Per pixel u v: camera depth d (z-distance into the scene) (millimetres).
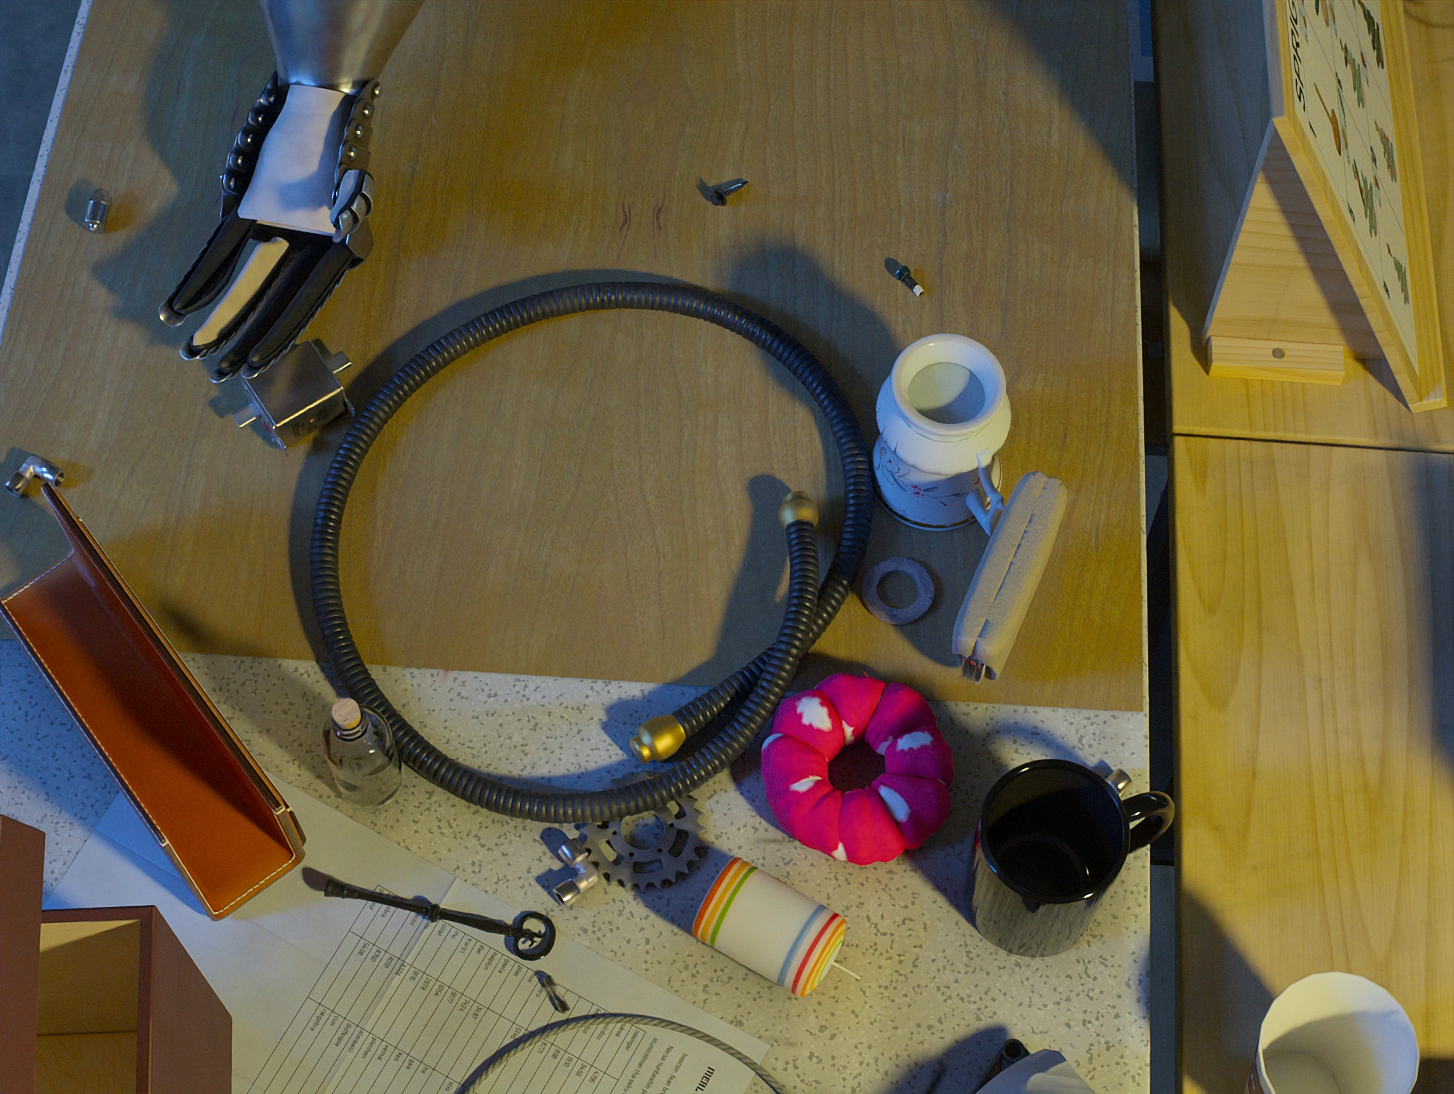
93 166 1520
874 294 1475
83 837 1306
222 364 1393
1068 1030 1260
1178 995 1320
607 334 1460
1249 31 1631
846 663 1359
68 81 1555
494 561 1387
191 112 1540
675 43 1567
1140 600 1378
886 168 1520
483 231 1496
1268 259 1413
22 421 1430
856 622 1371
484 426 1429
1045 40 1572
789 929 1234
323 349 1454
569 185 1512
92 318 1465
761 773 1328
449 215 1501
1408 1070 1186
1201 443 1475
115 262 1485
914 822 1282
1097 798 1240
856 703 1311
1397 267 1477
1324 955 1321
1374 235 1416
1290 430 1480
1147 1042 1257
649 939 1283
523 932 1278
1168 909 1931
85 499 1405
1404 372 1442
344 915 1287
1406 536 1446
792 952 1231
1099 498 1409
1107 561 1390
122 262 1485
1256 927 1329
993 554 1289
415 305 1470
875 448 1406
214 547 1390
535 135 1531
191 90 1549
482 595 1377
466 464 1417
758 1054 1253
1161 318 2178
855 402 1439
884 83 1553
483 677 1354
